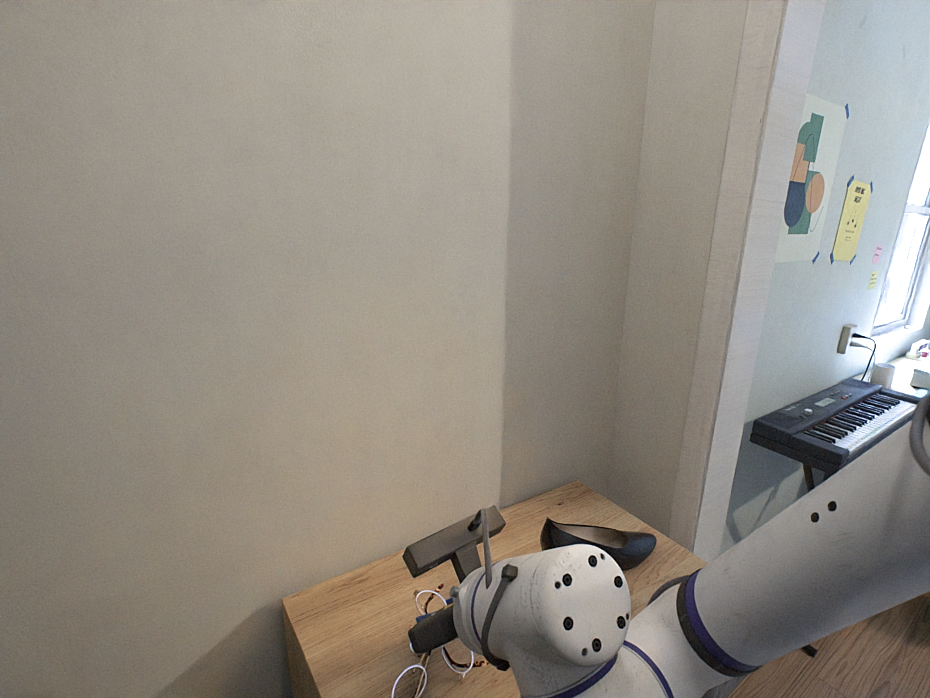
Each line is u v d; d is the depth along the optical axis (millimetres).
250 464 705
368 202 712
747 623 438
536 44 816
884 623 1852
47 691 632
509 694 640
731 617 449
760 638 436
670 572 876
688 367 1030
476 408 939
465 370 900
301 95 627
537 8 800
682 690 489
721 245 915
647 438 1148
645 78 989
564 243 969
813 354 1935
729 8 851
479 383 928
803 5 809
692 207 964
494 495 1030
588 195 976
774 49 800
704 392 997
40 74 493
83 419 578
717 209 906
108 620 650
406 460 870
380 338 779
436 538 574
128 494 624
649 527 999
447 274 825
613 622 436
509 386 977
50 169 512
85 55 507
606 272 1066
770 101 824
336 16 629
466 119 773
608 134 967
